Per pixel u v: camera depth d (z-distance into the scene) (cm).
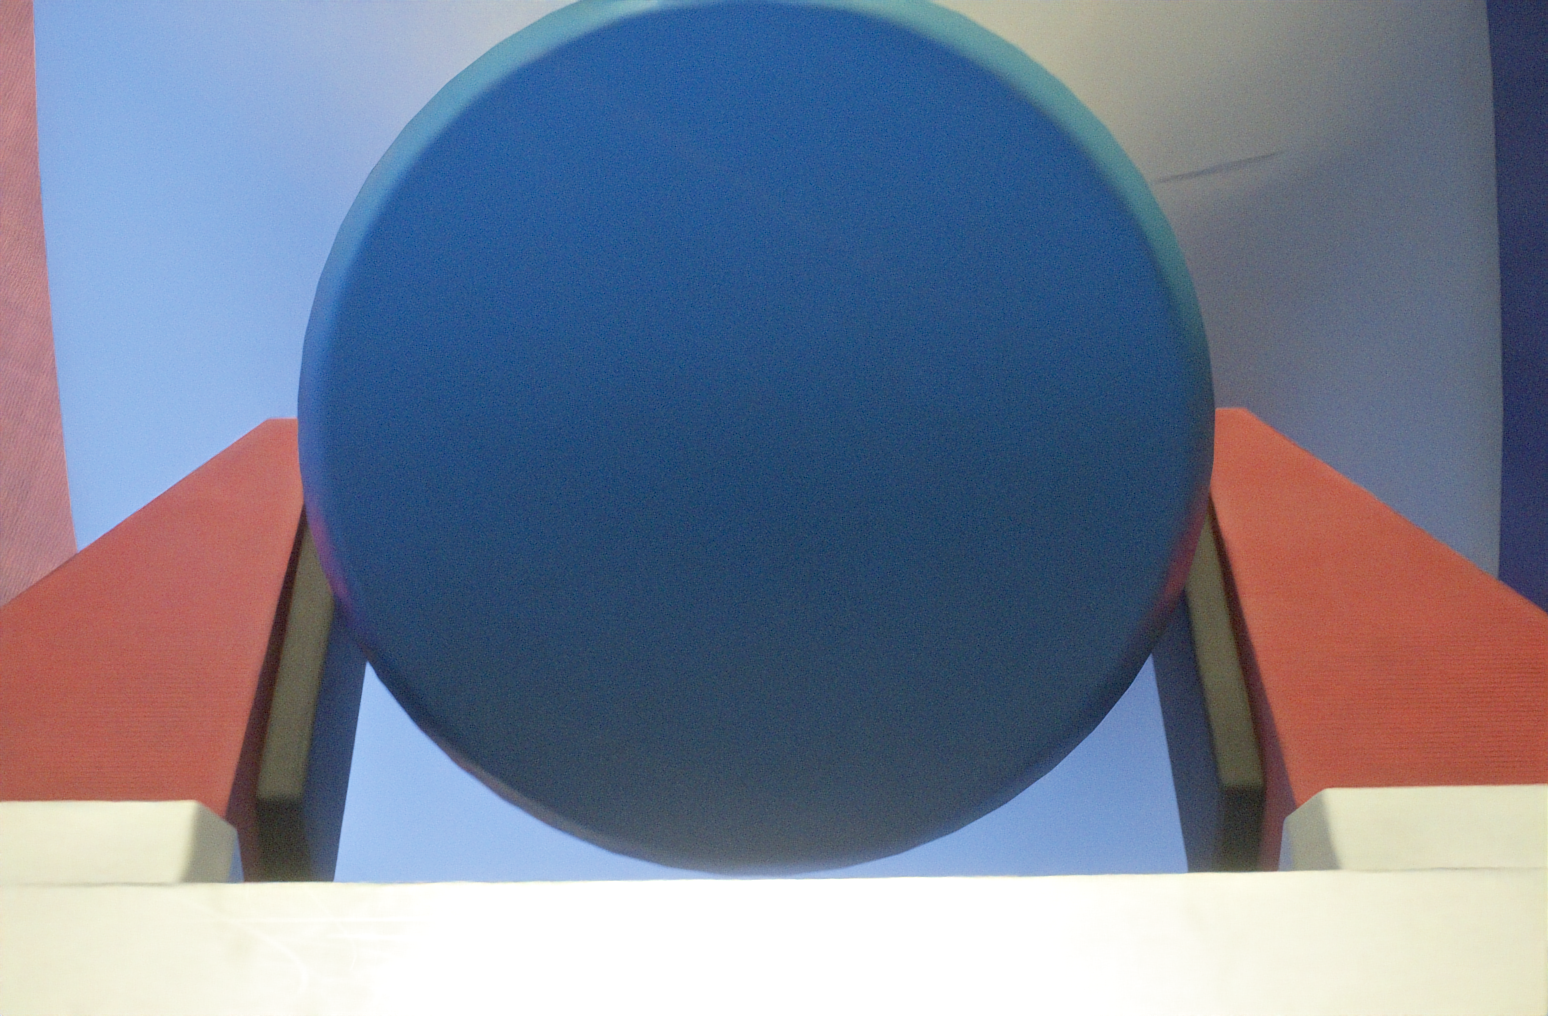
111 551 14.9
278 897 10.5
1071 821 17.6
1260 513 15.2
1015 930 10.4
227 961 10.2
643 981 10.2
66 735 13.5
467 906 10.5
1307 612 14.4
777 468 13.5
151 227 17.9
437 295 13.4
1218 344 16.7
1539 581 47.6
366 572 13.5
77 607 14.4
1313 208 17.3
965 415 13.4
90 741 13.4
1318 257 17.4
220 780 13.2
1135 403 13.4
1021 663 13.6
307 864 14.0
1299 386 17.3
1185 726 14.9
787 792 13.7
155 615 14.4
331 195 16.5
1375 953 10.3
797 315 13.4
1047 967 10.2
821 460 13.5
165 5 17.7
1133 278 13.3
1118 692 13.8
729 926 10.4
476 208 13.3
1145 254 13.3
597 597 13.6
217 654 14.1
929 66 13.2
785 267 13.3
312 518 13.7
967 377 13.4
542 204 13.3
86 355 18.8
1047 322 13.4
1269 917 10.4
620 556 13.5
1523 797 12.6
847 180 13.3
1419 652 14.1
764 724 13.6
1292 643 14.1
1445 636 14.2
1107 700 13.7
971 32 13.3
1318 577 14.7
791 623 13.6
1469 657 14.0
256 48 17.0
